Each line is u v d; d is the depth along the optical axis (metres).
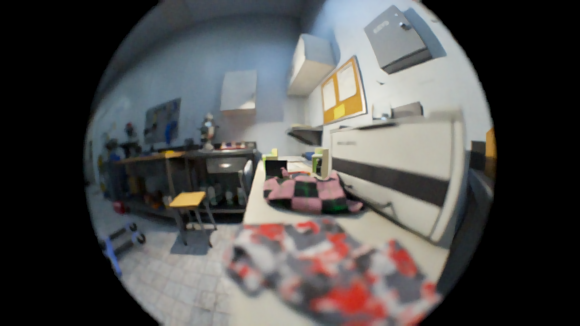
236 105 1.186
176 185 1.315
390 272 0.055
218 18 0.917
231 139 1.464
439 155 0.069
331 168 0.367
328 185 0.280
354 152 0.256
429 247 0.057
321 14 0.677
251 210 0.244
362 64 0.535
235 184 1.551
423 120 0.088
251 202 0.284
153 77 0.839
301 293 0.057
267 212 0.239
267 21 1.209
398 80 0.338
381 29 0.215
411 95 0.298
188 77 1.125
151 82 0.850
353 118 0.764
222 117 1.392
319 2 0.565
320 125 1.281
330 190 0.266
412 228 0.099
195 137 1.328
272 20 1.223
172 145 1.233
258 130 1.532
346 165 0.289
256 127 1.521
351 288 0.054
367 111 0.619
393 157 0.152
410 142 0.117
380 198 0.179
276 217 0.220
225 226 1.124
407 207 0.118
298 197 0.244
